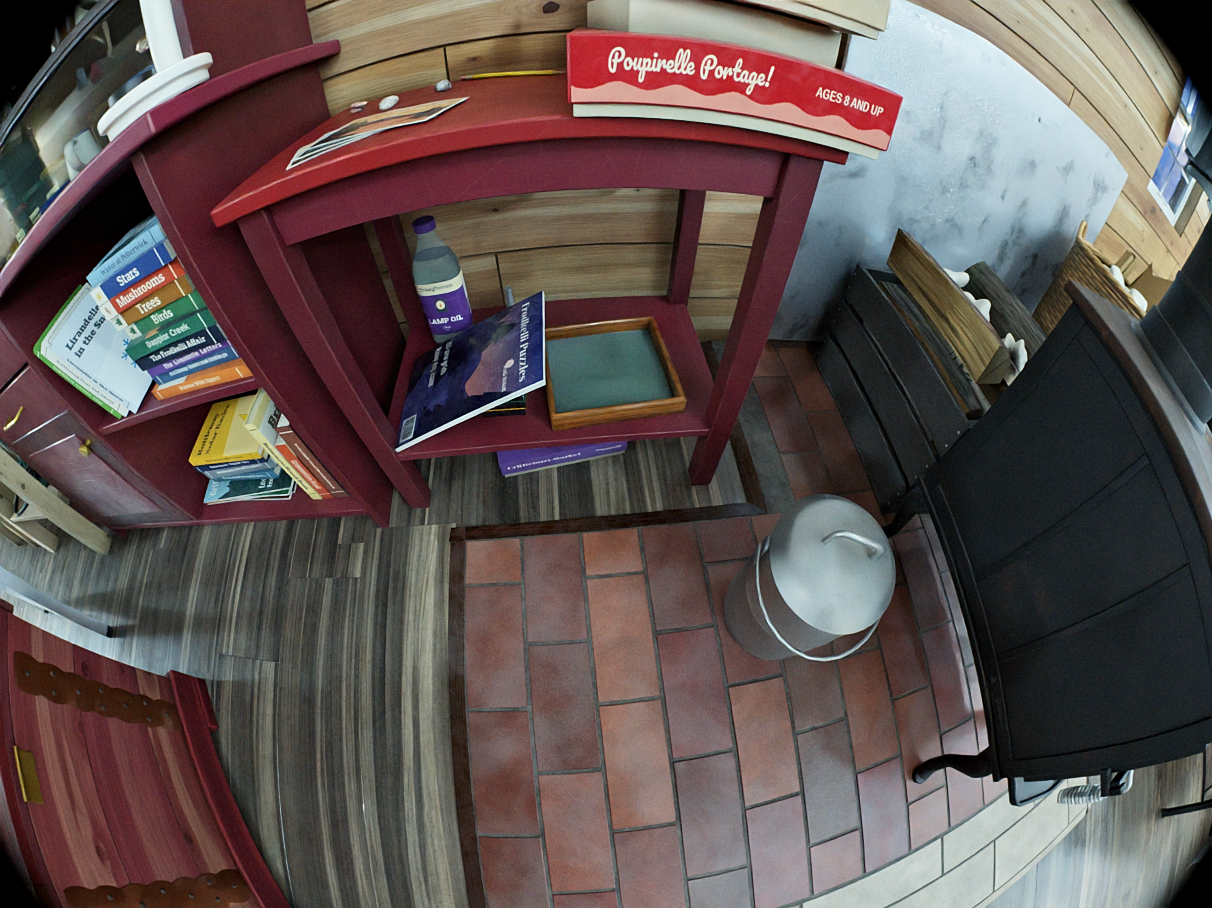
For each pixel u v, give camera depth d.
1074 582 0.279
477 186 0.320
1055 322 0.633
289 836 0.443
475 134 0.259
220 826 0.352
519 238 0.732
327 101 0.414
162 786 0.297
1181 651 0.110
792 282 0.819
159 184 0.175
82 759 0.172
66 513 0.514
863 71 0.403
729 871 0.462
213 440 0.636
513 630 0.666
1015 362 0.507
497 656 0.644
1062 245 0.603
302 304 0.373
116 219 0.328
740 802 0.525
